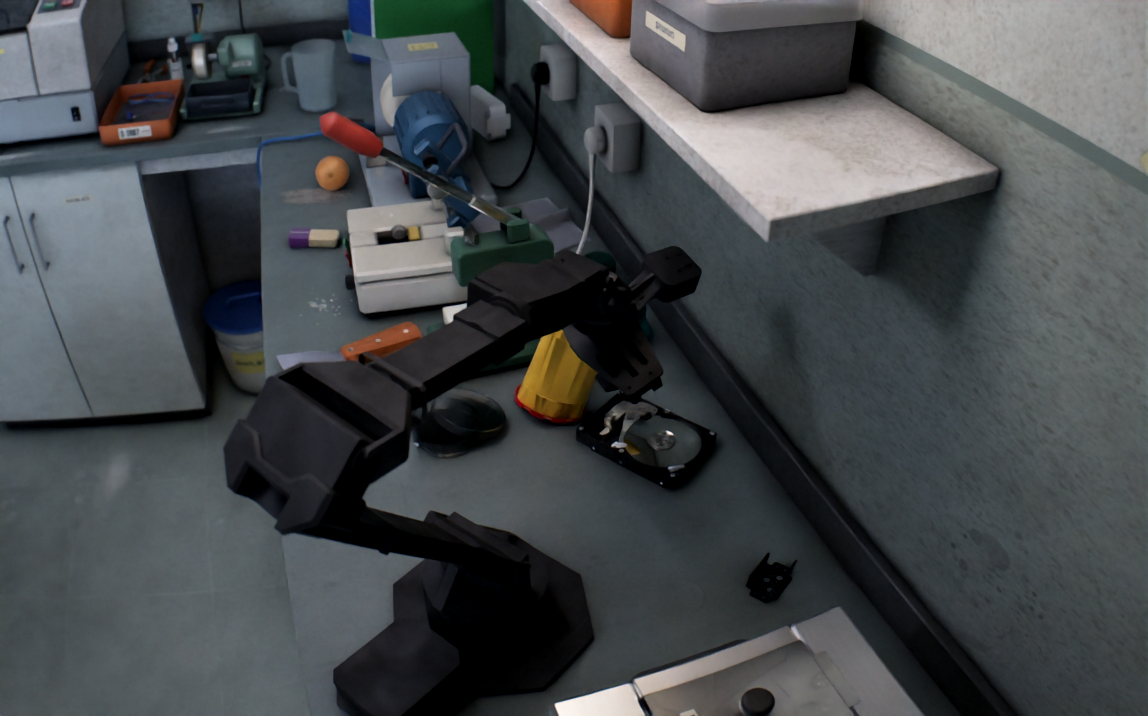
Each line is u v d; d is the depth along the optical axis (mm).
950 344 666
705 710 494
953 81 642
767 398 985
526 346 1131
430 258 1218
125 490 1731
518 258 1095
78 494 1670
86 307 1744
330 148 1730
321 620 699
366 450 446
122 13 2017
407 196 1502
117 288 1765
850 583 788
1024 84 568
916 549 711
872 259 752
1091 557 498
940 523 678
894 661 682
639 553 834
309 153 1701
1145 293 468
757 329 996
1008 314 598
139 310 1809
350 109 1927
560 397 1007
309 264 1323
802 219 531
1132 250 479
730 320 1062
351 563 779
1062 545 529
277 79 2083
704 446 971
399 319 1211
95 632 1298
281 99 1961
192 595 1483
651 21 735
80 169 1629
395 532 532
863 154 613
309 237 1363
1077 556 513
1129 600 455
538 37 1754
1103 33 491
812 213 532
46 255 1655
